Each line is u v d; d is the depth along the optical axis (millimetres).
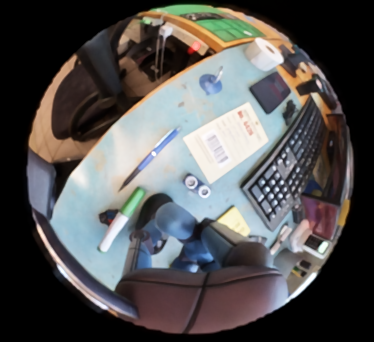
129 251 83
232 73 237
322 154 333
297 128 263
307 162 269
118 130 197
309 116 280
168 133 212
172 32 290
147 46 895
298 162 264
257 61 228
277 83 255
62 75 671
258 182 240
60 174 620
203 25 221
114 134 197
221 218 244
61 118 408
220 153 241
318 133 285
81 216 196
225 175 247
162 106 216
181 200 233
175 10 198
